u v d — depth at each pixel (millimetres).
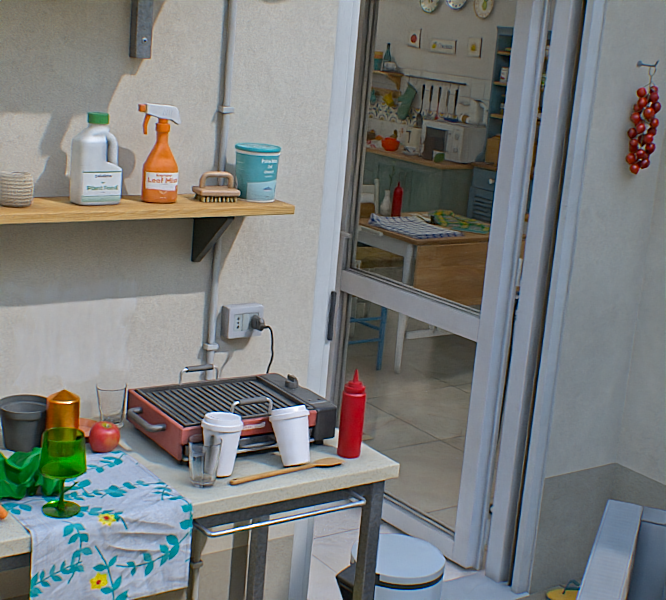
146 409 2728
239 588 3287
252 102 2955
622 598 2603
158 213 2656
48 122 2659
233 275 3039
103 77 2710
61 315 2785
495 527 4073
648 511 3013
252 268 3068
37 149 2658
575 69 3686
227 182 2966
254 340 3124
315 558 4159
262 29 2924
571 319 3835
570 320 3833
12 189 2507
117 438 2651
